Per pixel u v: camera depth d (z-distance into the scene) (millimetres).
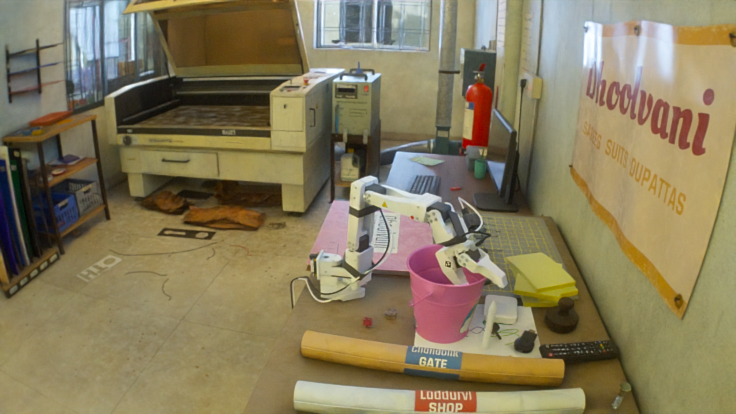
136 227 3039
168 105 3833
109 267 2475
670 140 629
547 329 827
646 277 703
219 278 2501
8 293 1959
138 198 3530
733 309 423
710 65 496
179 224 3135
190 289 2365
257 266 2660
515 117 2210
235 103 4015
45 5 2495
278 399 643
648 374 625
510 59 2132
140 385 1615
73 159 2792
